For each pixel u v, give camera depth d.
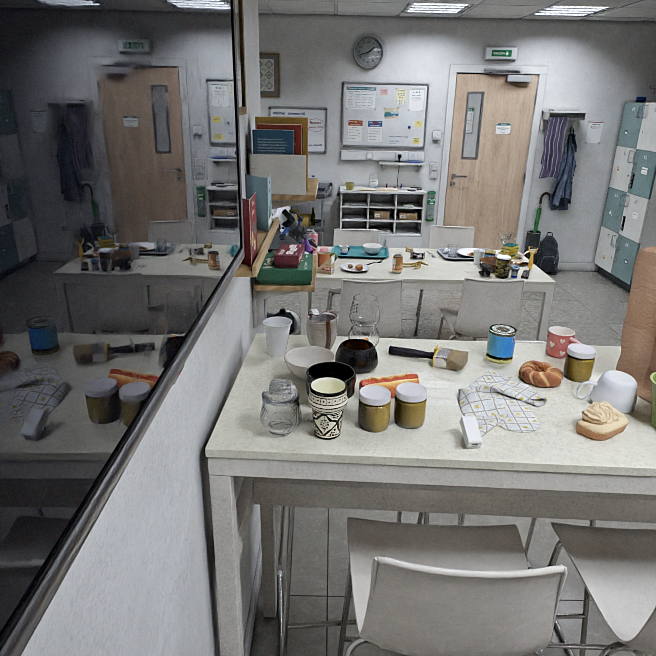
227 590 1.310
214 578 1.380
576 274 6.408
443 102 5.903
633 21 5.624
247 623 1.977
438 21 5.630
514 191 6.232
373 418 1.221
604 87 5.845
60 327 0.336
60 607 0.575
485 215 6.329
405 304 5.361
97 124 0.383
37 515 0.313
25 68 0.292
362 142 6.040
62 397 0.340
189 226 0.637
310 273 1.898
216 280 0.795
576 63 5.764
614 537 1.501
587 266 6.524
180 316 0.606
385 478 1.177
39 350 0.312
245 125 1.736
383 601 1.093
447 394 1.404
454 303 5.414
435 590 1.048
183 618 1.082
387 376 1.390
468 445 1.178
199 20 0.666
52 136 0.322
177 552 1.028
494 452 1.175
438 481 1.174
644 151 5.494
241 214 0.995
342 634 1.731
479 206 6.293
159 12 0.514
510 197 6.256
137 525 0.806
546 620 1.100
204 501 1.250
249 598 2.038
